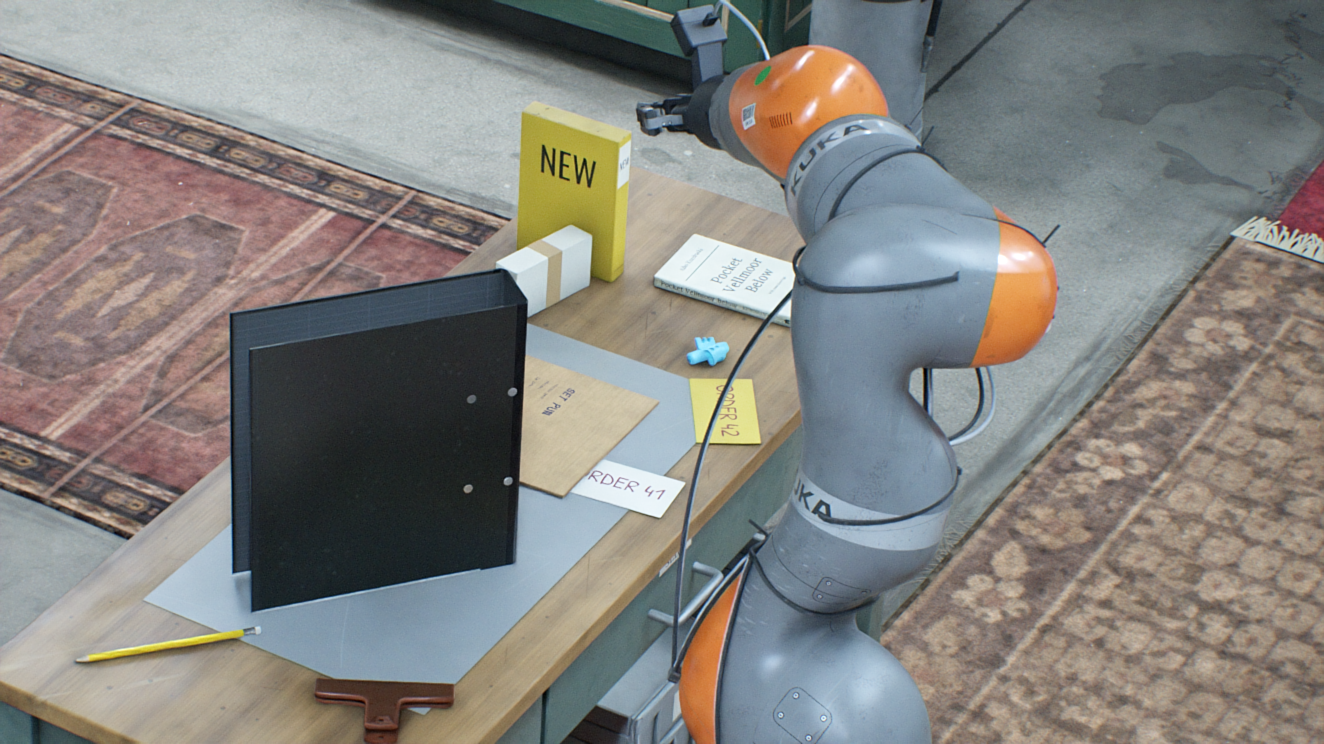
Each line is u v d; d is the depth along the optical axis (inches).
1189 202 223.47
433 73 234.41
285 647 133.11
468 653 133.20
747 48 226.44
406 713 130.08
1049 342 208.67
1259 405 203.40
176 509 140.52
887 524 113.16
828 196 116.73
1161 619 185.53
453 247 215.23
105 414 198.55
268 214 217.85
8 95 229.74
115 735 128.60
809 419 113.22
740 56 227.05
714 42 131.99
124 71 233.30
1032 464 197.40
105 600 135.26
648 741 155.71
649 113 132.27
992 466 197.42
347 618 134.78
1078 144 229.36
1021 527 192.25
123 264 212.32
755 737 116.66
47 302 208.40
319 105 230.16
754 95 125.09
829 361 111.08
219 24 239.41
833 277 110.08
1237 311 212.17
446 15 241.60
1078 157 227.89
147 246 214.18
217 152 224.20
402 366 130.61
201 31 238.46
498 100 231.54
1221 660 182.65
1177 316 211.42
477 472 134.81
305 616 134.79
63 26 238.50
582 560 138.56
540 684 132.41
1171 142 230.10
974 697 179.43
